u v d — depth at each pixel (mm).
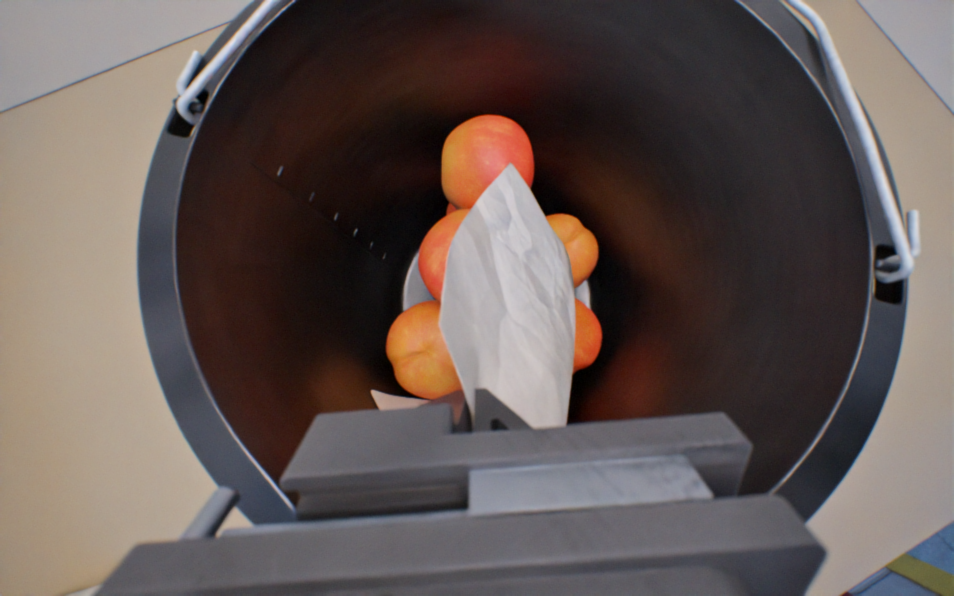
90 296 409
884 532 368
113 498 369
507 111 284
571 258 329
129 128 449
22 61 419
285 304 203
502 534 51
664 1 187
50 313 405
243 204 181
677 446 62
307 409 173
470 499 59
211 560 51
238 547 52
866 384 135
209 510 63
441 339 254
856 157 153
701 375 205
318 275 244
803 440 135
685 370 219
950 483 377
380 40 207
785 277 179
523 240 215
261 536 53
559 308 233
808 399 144
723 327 208
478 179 253
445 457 64
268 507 126
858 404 134
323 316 239
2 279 412
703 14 181
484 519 53
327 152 230
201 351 140
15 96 445
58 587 354
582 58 232
